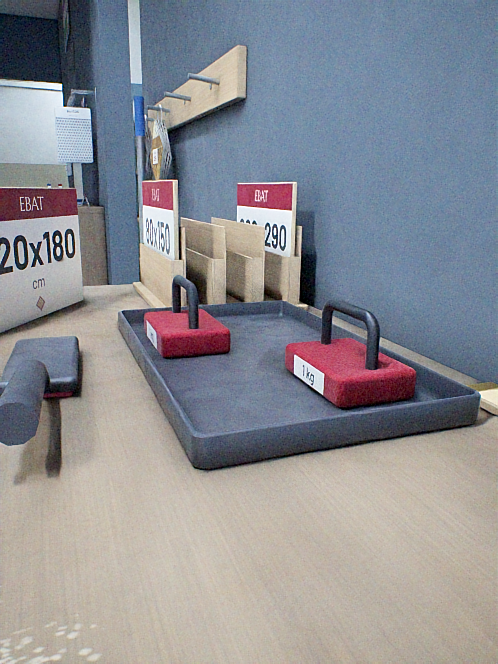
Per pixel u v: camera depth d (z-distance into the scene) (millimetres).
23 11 6294
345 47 607
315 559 227
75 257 710
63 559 224
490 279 433
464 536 244
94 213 3135
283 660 178
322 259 695
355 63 590
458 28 445
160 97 1522
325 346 439
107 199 2974
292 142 752
